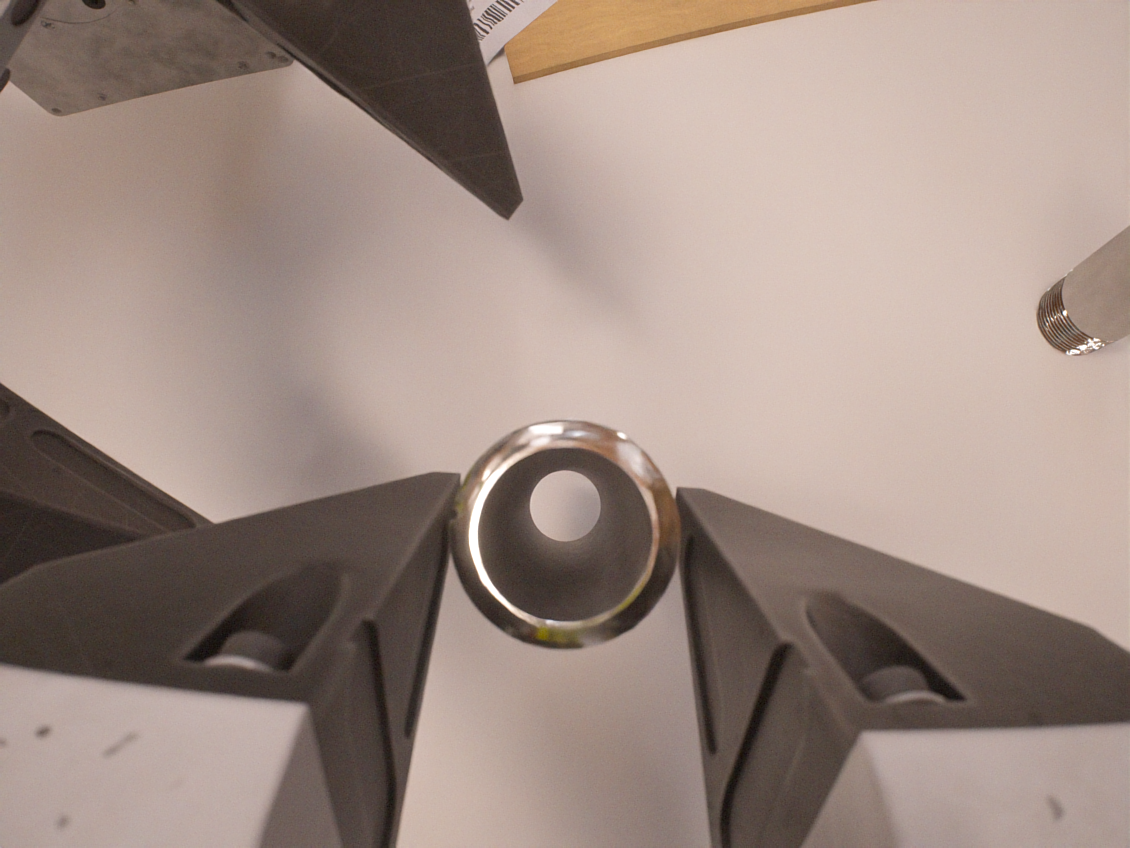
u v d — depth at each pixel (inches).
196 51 10.06
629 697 8.26
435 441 9.14
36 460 3.85
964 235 8.93
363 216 9.93
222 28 9.67
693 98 9.75
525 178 9.77
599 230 9.49
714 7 9.85
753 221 9.28
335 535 2.81
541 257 9.50
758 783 2.29
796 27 9.83
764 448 8.67
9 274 10.53
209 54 10.17
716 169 9.49
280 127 10.43
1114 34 9.30
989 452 8.35
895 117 9.37
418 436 9.18
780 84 9.66
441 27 3.44
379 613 2.18
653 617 8.42
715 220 9.34
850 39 9.70
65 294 10.29
